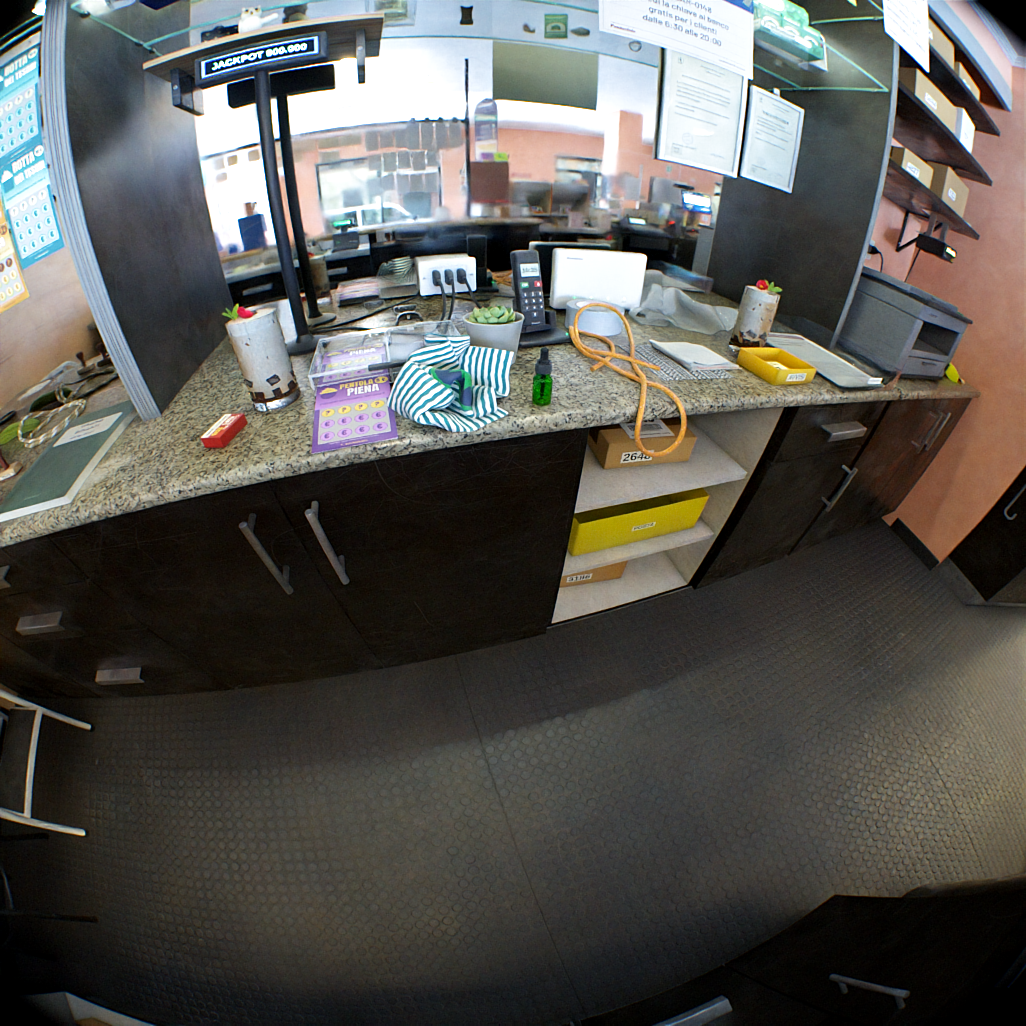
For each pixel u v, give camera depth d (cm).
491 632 94.0
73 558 43.5
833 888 48.8
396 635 83.6
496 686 102.0
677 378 59.5
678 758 84.9
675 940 48.3
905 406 77.1
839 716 86.5
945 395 76.1
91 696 74.6
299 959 42.0
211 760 78.7
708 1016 20.7
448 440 47.8
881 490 112.0
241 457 44.0
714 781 79.0
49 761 62.1
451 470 54.6
